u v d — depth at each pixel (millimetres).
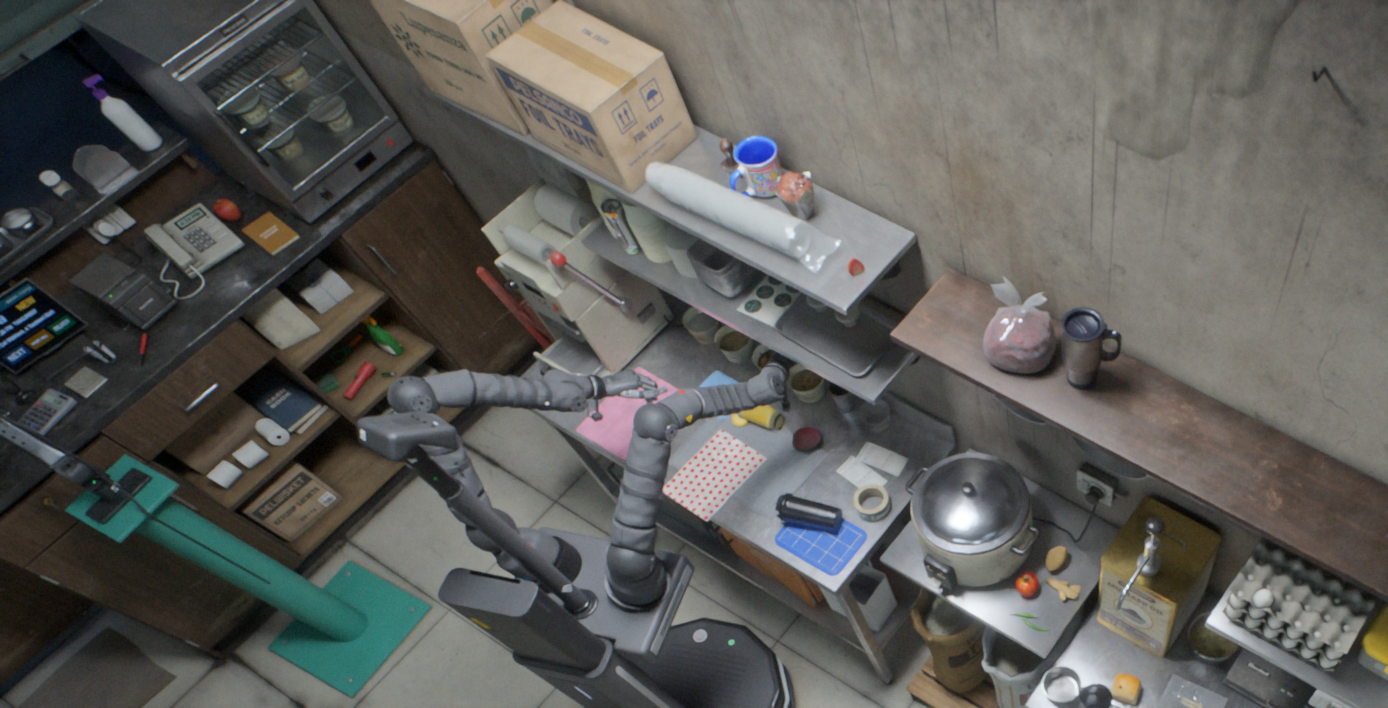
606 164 2045
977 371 1960
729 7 1787
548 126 2063
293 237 2992
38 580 3241
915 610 2874
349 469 3658
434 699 3401
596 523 3670
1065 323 1810
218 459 3293
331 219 3035
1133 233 1682
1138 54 1381
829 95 1833
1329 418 1791
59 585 2902
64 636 3511
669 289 2378
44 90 4627
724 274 2270
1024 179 1724
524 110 2069
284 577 3132
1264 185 1446
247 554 2992
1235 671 2478
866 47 1674
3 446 2716
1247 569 2017
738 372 2864
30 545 2770
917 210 1974
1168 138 1471
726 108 2054
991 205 1832
